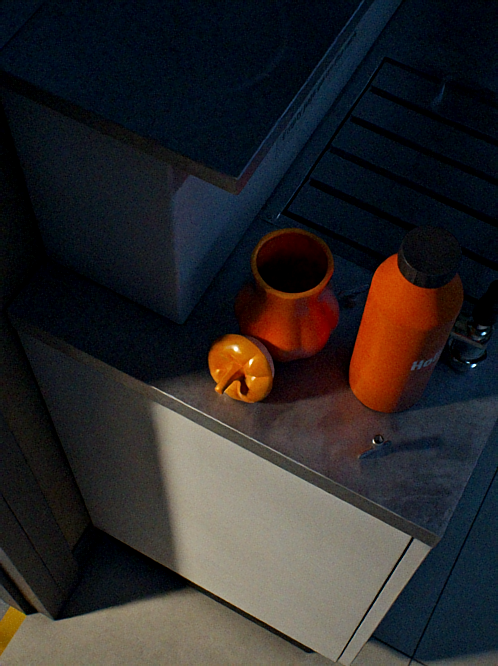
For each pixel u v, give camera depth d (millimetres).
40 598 1316
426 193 958
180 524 1154
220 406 810
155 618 1448
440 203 918
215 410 808
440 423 810
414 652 1439
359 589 998
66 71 636
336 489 791
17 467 1021
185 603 1460
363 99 976
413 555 841
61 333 837
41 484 1149
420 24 1031
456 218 910
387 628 1454
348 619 1118
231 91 634
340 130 955
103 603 1456
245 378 787
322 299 768
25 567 1197
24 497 1081
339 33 663
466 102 979
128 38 653
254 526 1006
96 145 670
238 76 640
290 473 824
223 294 862
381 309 686
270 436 798
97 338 836
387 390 773
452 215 911
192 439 881
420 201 918
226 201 795
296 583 1105
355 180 927
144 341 836
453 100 980
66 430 1072
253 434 799
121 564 1485
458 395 823
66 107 631
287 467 807
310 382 824
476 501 1556
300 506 880
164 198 682
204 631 1442
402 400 790
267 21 665
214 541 1138
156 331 841
